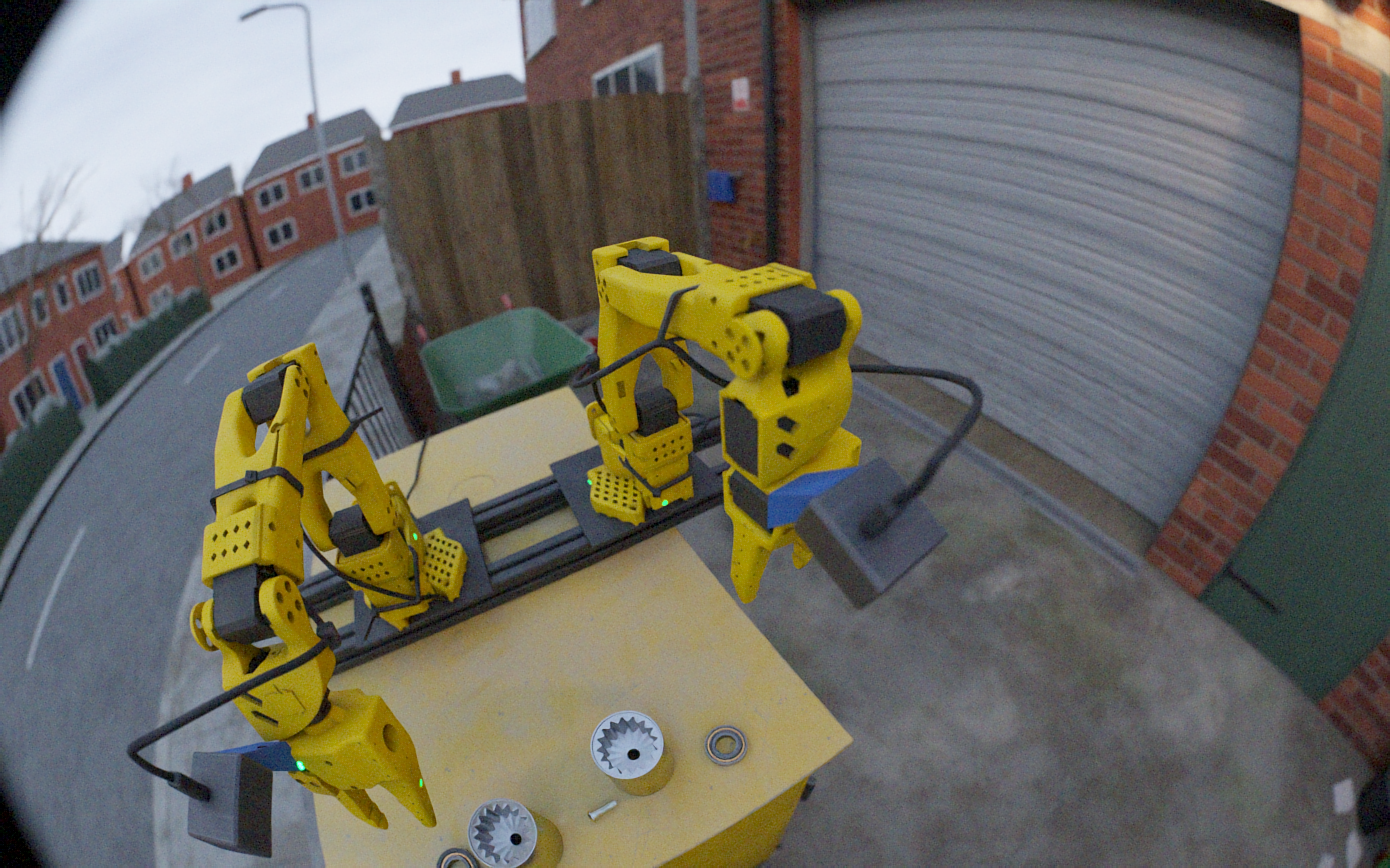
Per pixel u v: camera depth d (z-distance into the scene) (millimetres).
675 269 288
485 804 224
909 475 1935
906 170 2032
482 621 393
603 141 2585
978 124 1589
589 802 270
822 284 2950
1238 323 1001
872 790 980
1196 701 929
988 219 1798
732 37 2239
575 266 2945
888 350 2702
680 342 351
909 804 935
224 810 77
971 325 2134
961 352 2251
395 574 291
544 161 2462
